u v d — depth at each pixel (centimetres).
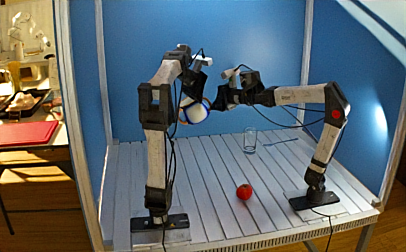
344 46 136.9
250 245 102.5
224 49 160.9
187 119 134.5
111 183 131.9
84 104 104.8
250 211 116.6
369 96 123.5
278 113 181.3
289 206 118.9
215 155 156.2
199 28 154.2
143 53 153.0
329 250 197.1
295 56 170.3
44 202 239.3
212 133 177.2
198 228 107.7
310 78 170.9
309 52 167.9
